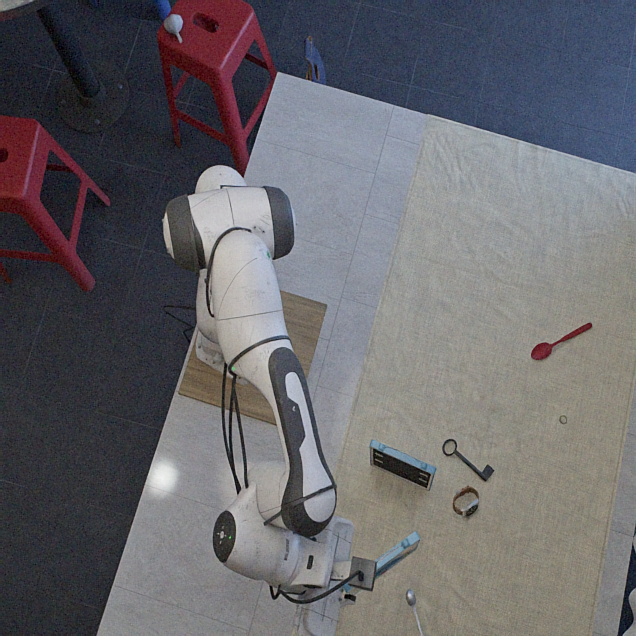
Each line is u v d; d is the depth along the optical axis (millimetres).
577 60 2777
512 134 2702
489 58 2776
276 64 2762
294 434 1013
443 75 2757
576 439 1709
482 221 1834
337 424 1713
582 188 1857
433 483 1682
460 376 1741
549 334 1767
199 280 1385
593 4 2836
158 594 1621
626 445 1708
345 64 2764
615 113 2726
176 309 2534
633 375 1745
